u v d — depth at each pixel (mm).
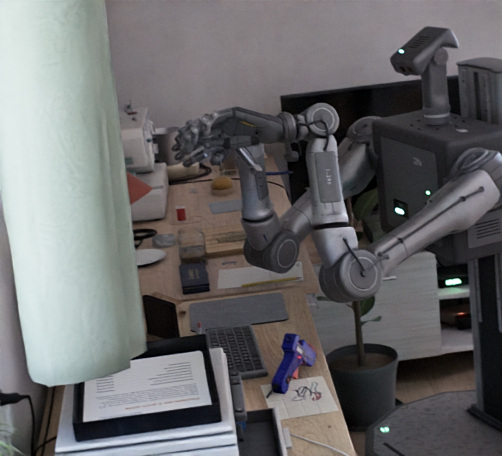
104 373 2074
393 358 4269
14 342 2553
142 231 3887
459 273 4459
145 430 2213
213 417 2218
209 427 2210
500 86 3193
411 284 4354
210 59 4547
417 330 4399
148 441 2203
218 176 4215
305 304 3164
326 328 4379
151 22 4502
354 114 4477
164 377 2415
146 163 3959
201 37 4525
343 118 4479
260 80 4577
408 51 3166
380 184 3400
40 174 1979
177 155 2910
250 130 2808
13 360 2513
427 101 3215
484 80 3222
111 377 2443
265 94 4591
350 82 4596
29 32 1931
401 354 4419
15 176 1993
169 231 3871
